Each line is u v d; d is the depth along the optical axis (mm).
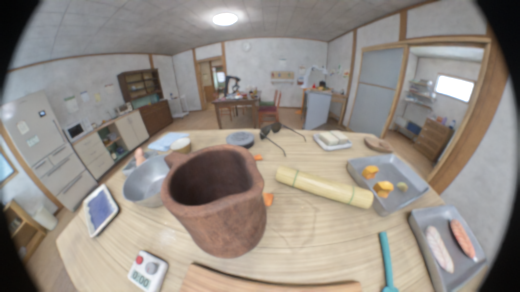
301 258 156
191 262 147
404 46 687
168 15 1087
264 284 117
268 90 3984
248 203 86
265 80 3799
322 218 217
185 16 1288
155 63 2707
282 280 128
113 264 91
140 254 122
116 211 182
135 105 2339
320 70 3067
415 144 1715
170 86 3646
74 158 686
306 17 1610
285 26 2168
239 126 2880
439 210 108
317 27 1977
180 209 73
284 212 241
